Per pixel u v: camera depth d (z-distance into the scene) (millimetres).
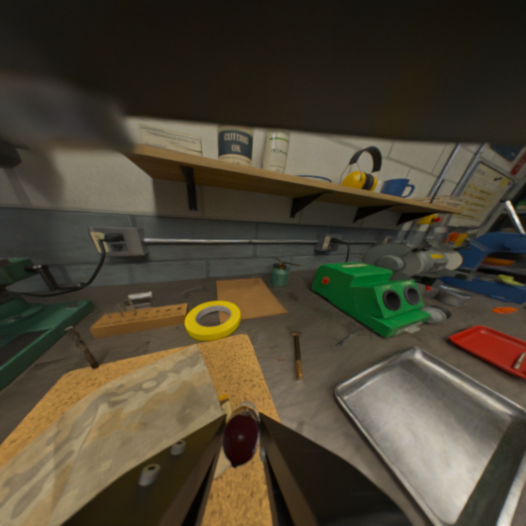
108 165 371
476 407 207
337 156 574
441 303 506
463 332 344
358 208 724
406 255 479
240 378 223
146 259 497
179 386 207
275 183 379
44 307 315
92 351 255
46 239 390
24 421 165
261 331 326
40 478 130
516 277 1424
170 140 299
